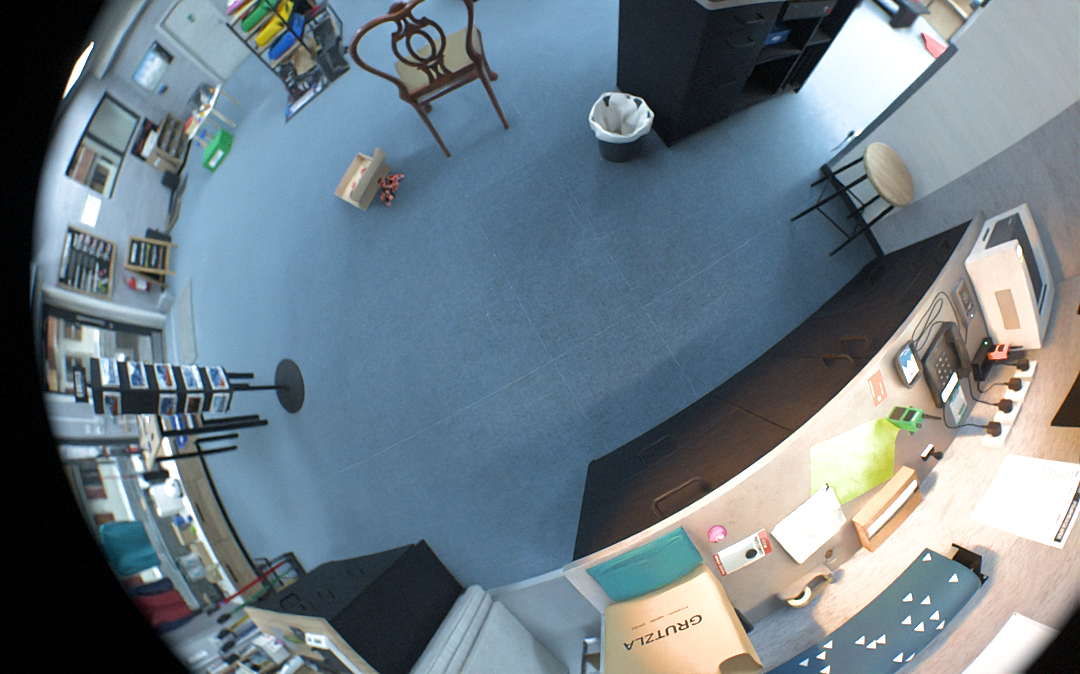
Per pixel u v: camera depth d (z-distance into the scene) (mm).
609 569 530
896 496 506
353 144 1783
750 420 880
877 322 848
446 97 1834
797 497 569
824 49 1402
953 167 872
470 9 934
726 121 1781
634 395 1479
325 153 1780
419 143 1761
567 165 1711
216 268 1608
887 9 2245
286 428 1381
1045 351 393
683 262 1605
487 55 1911
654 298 1569
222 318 1519
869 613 265
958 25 1936
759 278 1589
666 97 1428
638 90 1620
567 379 1494
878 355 650
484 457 1410
